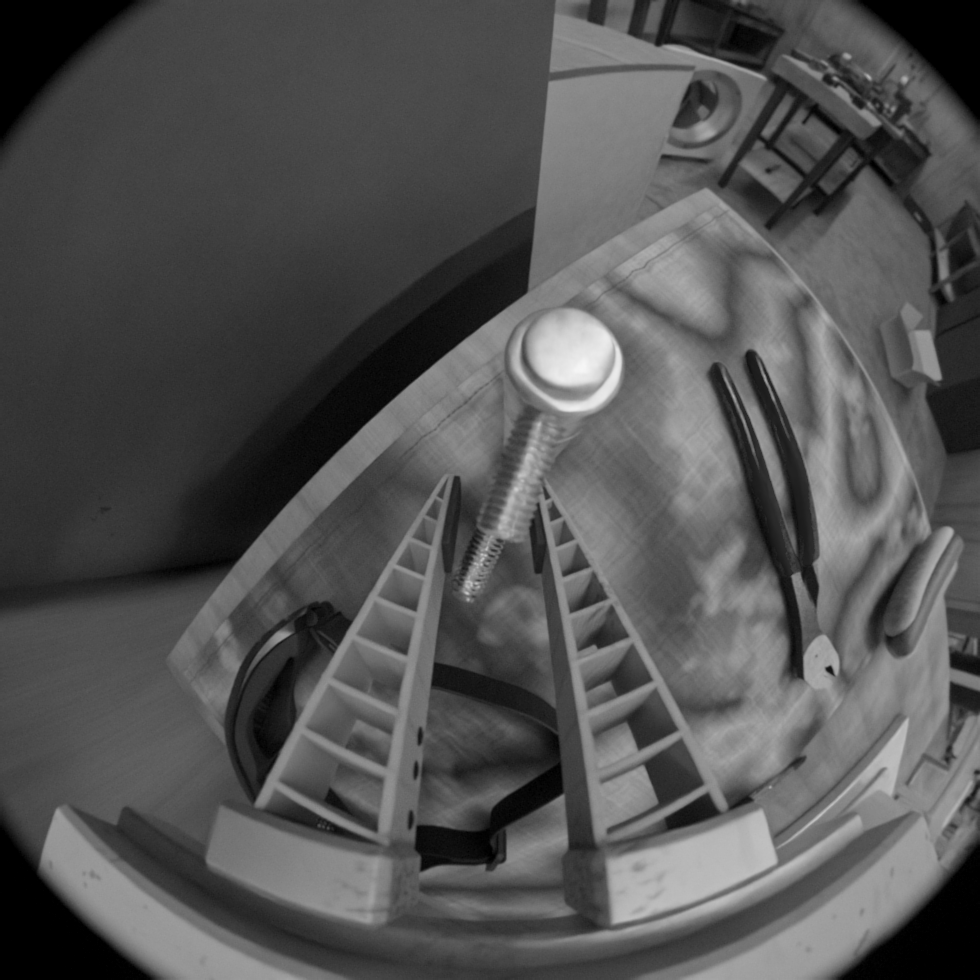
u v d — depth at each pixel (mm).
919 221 1136
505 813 114
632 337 146
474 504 141
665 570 137
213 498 192
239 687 88
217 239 77
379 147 91
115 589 135
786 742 125
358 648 55
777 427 133
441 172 122
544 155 532
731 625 134
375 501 142
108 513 110
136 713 96
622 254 151
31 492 56
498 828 106
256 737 106
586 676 55
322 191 94
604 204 838
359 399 256
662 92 422
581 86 365
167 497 150
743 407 131
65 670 66
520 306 149
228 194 66
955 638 631
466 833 120
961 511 735
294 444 232
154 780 75
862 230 1135
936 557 102
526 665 135
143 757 80
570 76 334
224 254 85
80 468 80
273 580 140
